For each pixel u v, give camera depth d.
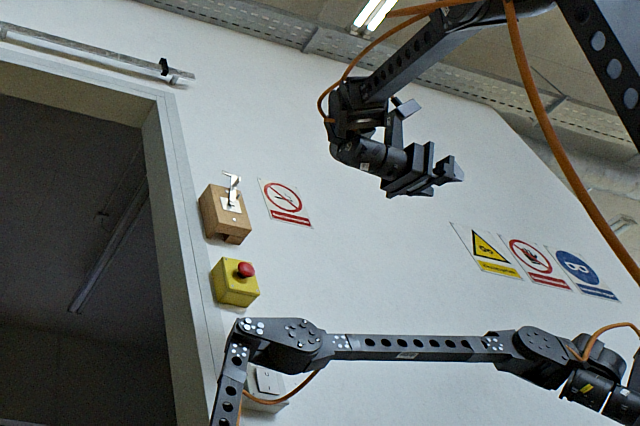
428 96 2.517
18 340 4.466
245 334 0.917
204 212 1.447
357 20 2.388
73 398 4.246
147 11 2.302
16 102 3.038
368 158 0.939
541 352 0.924
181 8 2.362
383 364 1.267
